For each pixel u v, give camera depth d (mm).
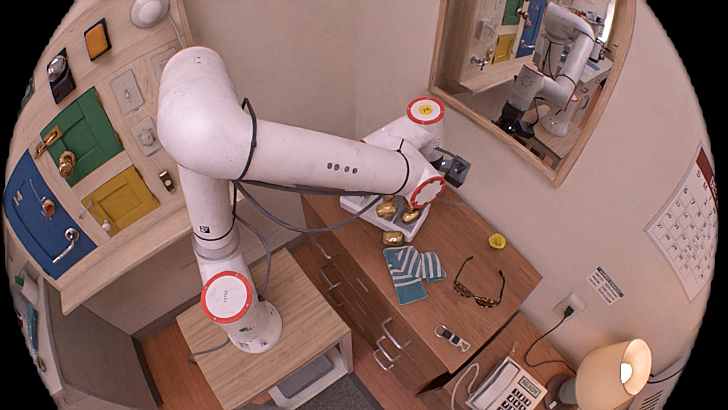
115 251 853
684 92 245
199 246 596
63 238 658
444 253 907
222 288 583
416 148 630
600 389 494
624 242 566
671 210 401
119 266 820
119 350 1118
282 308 778
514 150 775
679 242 392
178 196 928
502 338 914
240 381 654
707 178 250
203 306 557
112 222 788
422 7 751
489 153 861
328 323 758
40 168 469
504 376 762
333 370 1294
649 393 427
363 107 1310
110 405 768
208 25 713
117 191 748
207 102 293
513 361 804
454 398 805
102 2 346
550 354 863
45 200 532
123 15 430
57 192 563
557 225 755
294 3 830
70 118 488
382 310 943
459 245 924
